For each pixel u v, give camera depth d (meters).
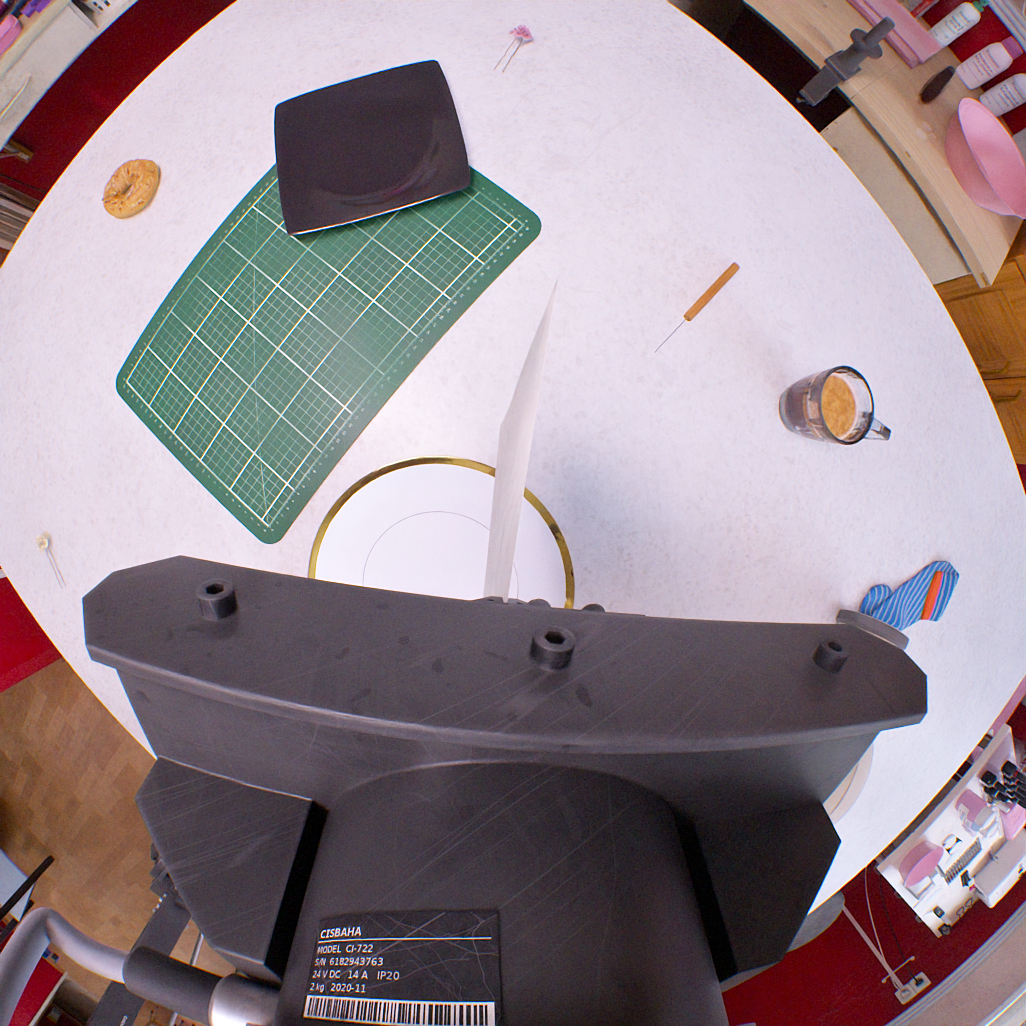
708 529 0.488
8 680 0.905
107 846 1.387
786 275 0.455
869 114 0.457
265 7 0.364
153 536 0.458
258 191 0.411
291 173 0.398
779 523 0.492
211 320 0.428
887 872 0.651
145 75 0.825
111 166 0.386
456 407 0.459
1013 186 0.420
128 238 0.406
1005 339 0.619
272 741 0.052
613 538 0.484
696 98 0.419
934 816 0.648
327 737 0.051
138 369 0.429
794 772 0.057
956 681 0.553
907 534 0.506
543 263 0.443
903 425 0.486
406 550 0.468
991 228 0.474
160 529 0.457
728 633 0.056
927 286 0.462
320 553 0.452
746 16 0.765
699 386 0.467
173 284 0.421
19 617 1.036
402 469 0.445
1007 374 0.668
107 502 0.449
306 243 0.424
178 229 0.411
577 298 0.450
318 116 0.391
